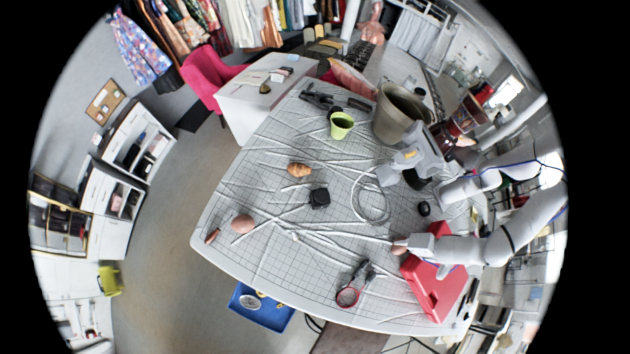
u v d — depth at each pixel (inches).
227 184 20.12
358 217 19.58
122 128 28.76
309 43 99.15
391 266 17.99
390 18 116.90
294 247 18.41
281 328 23.77
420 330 14.88
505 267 47.67
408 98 17.73
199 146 63.32
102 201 27.37
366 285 17.35
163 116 56.13
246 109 37.58
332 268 17.89
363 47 106.65
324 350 21.42
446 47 67.33
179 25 19.50
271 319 24.23
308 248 18.44
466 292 16.05
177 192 57.23
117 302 36.80
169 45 23.15
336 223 19.30
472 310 18.84
